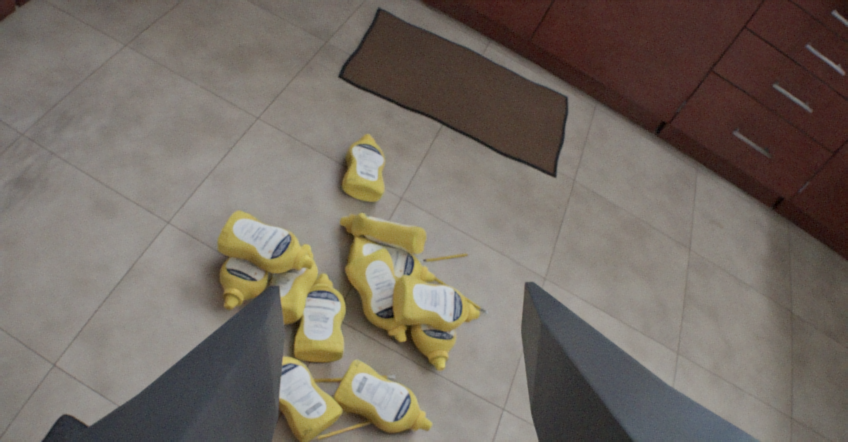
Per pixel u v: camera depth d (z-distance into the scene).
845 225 2.317
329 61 2.045
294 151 1.790
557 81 2.406
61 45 1.722
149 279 1.436
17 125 1.531
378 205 1.782
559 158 2.154
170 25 1.906
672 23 2.112
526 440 1.529
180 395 0.089
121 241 1.463
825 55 1.988
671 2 2.071
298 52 2.022
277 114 1.846
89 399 1.242
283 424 1.358
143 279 1.431
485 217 1.890
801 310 2.165
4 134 1.504
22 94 1.587
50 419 1.191
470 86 2.200
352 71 2.046
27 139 1.520
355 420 1.418
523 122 2.187
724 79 2.164
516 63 2.381
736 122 2.240
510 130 2.140
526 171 2.062
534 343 0.116
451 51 2.279
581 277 1.886
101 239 1.447
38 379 1.225
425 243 1.763
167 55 1.833
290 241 1.472
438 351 1.528
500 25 2.372
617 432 0.084
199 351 0.101
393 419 1.393
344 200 1.753
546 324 0.109
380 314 1.529
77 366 1.270
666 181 2.293
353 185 1.730
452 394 1.534
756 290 2.134
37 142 1.526
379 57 2.129
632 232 2.073
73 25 1.778
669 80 2.234
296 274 1.483
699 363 1.854
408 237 1.600
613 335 1.803
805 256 2.357
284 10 2.117
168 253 1.489
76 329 1.312
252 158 1.728
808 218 2.413
